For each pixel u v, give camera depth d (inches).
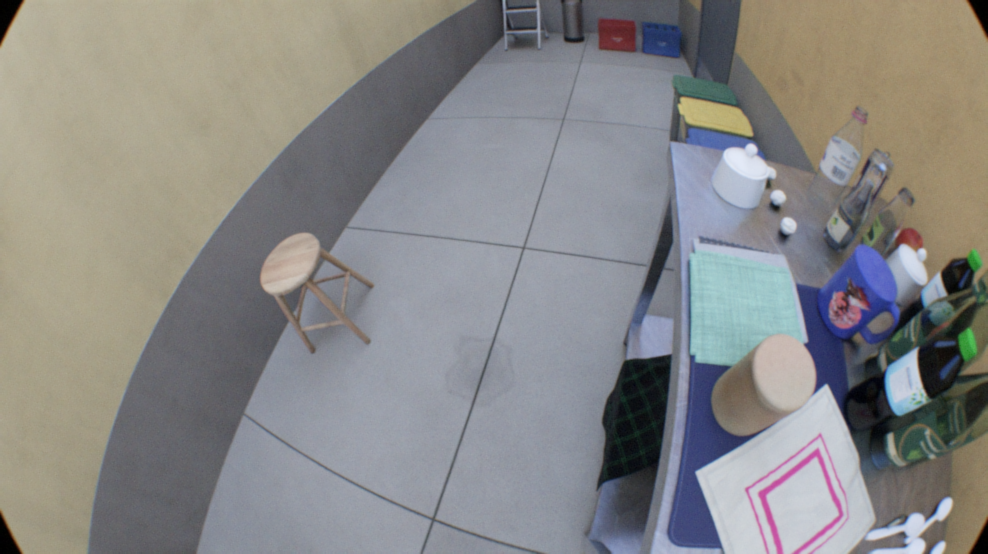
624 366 39.53
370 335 57.42
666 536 9.92
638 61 108.59
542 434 43.76
